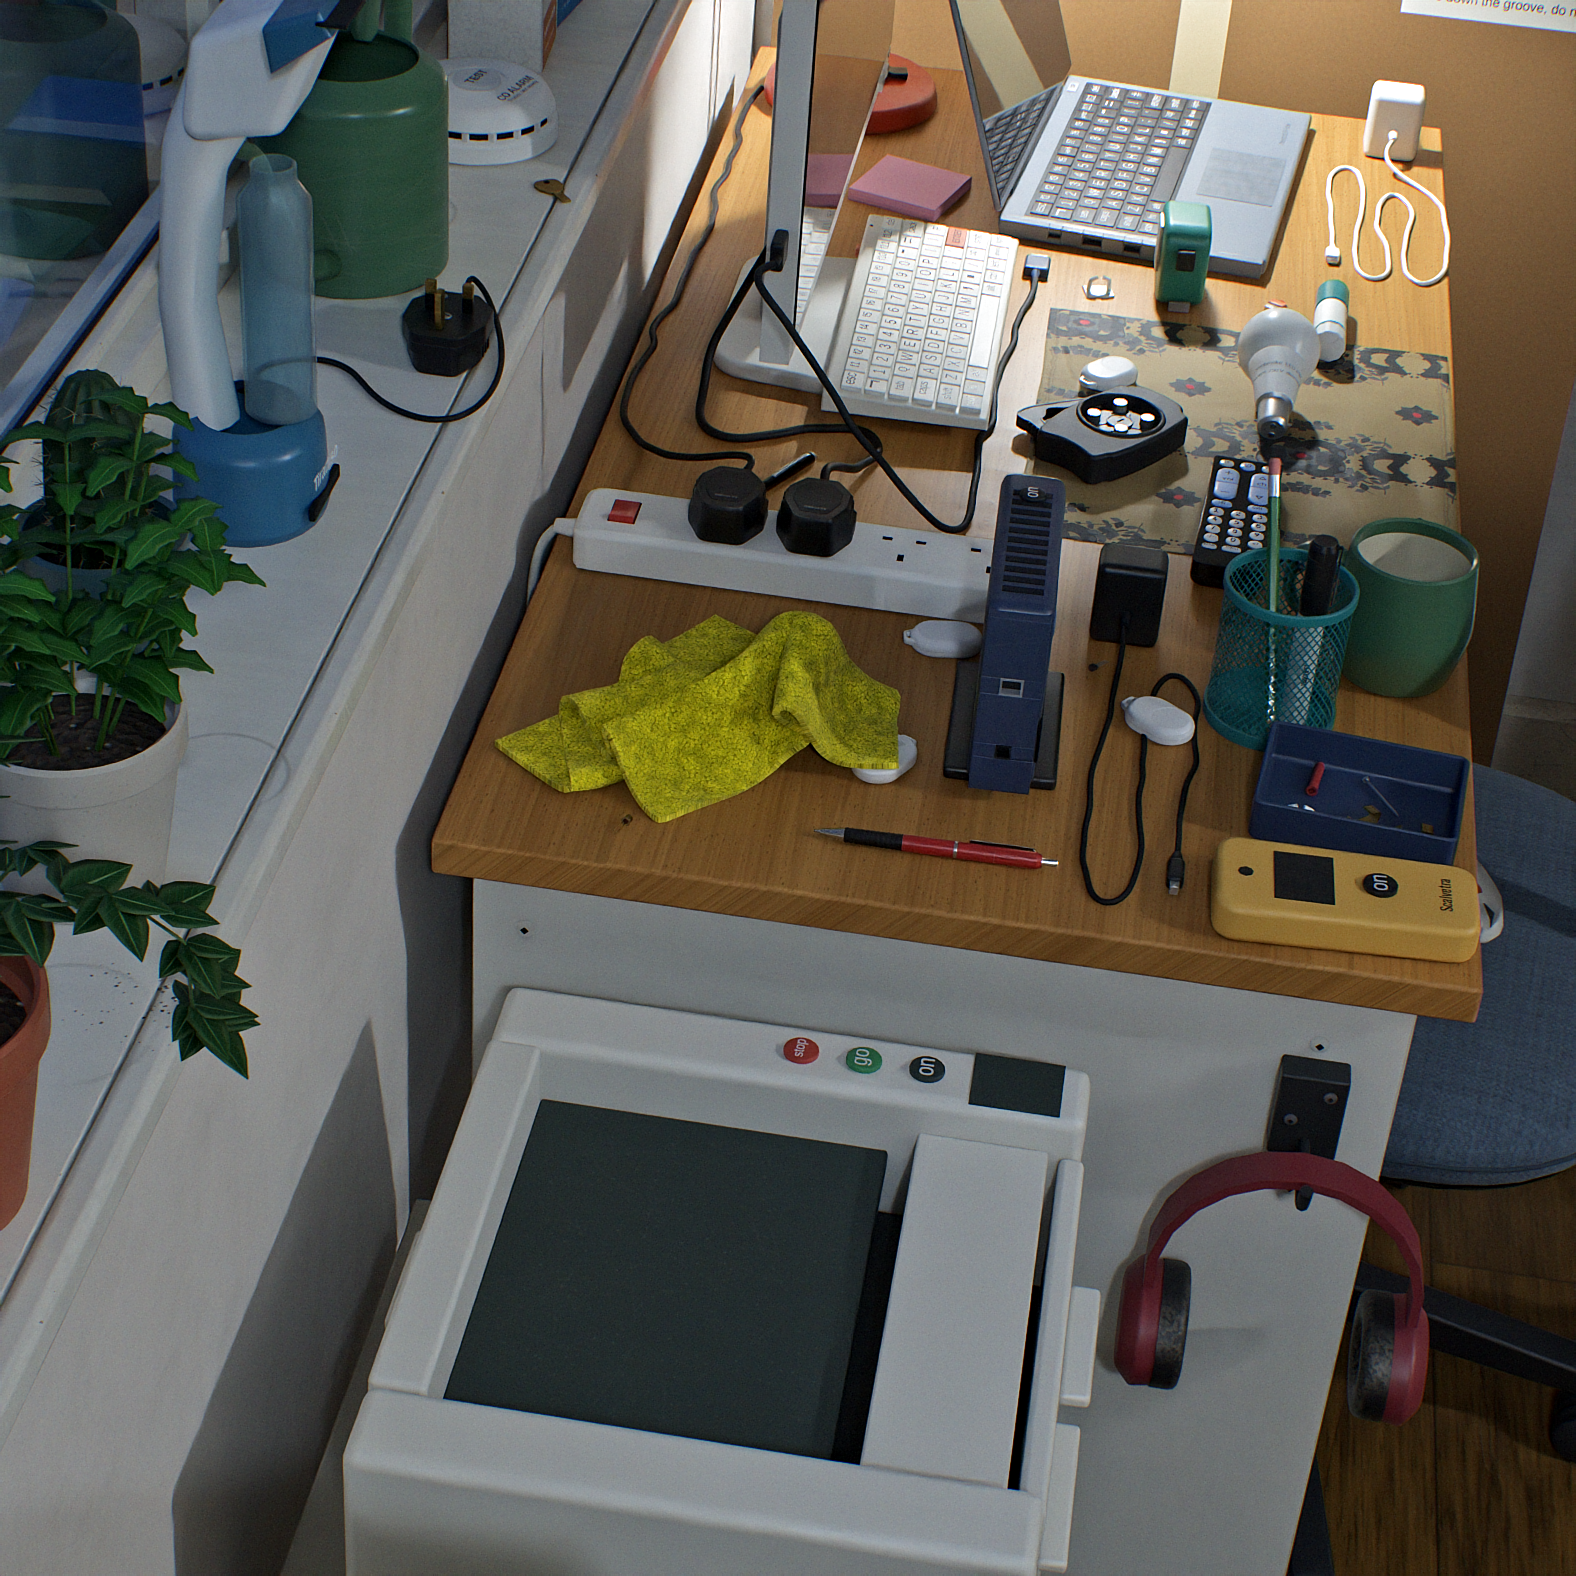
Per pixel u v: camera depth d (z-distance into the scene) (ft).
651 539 6.585
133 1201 4.450
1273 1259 6.223
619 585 6.610
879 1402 5.047
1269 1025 5.888
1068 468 7.109
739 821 5.957
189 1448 4.969
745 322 7.519
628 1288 5.292
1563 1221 8.794
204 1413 5.035
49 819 4.359
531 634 6.435
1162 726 6.244
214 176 5.088
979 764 5.993
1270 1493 6.602
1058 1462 5.494
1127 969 5.780
